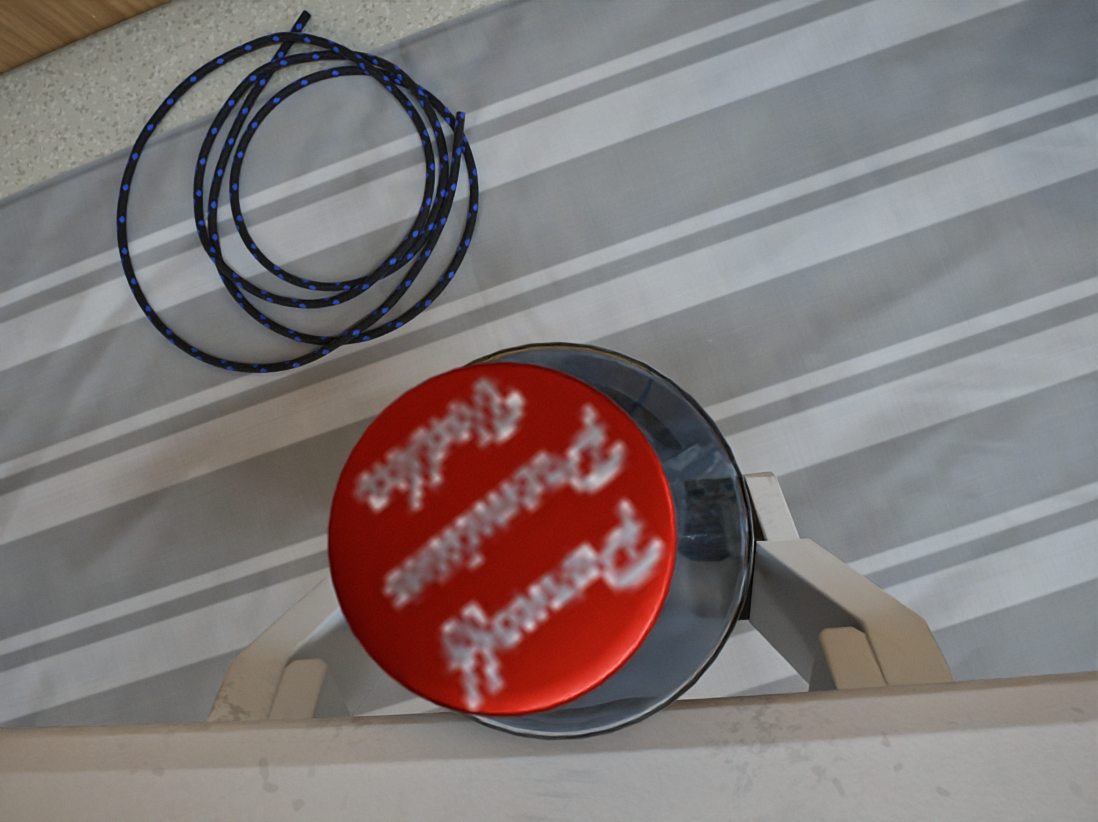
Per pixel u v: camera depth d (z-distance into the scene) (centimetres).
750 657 25.6
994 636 24.8
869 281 26.0
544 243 27.2
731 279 26.5
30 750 8.0
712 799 6.8
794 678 25.4
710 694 25.7
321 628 10.1
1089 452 24.9
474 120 27.8
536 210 27.3
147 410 28.4
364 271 27.8
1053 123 25.6
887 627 9.0
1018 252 25.5
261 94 28.7
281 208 28.3
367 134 28.2
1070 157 25.5
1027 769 6.7
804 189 26.4
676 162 26.9
